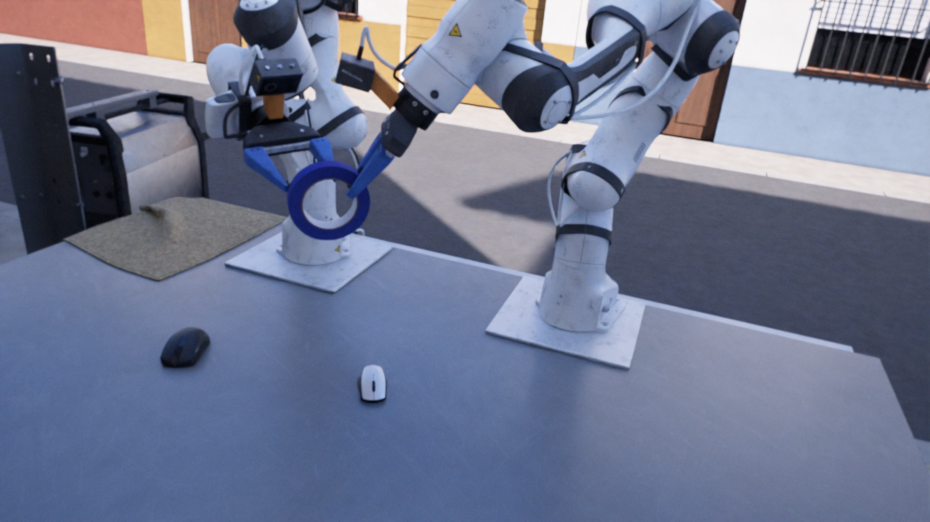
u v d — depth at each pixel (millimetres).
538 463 1004
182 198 1924
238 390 1108
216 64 1067
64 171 2398
